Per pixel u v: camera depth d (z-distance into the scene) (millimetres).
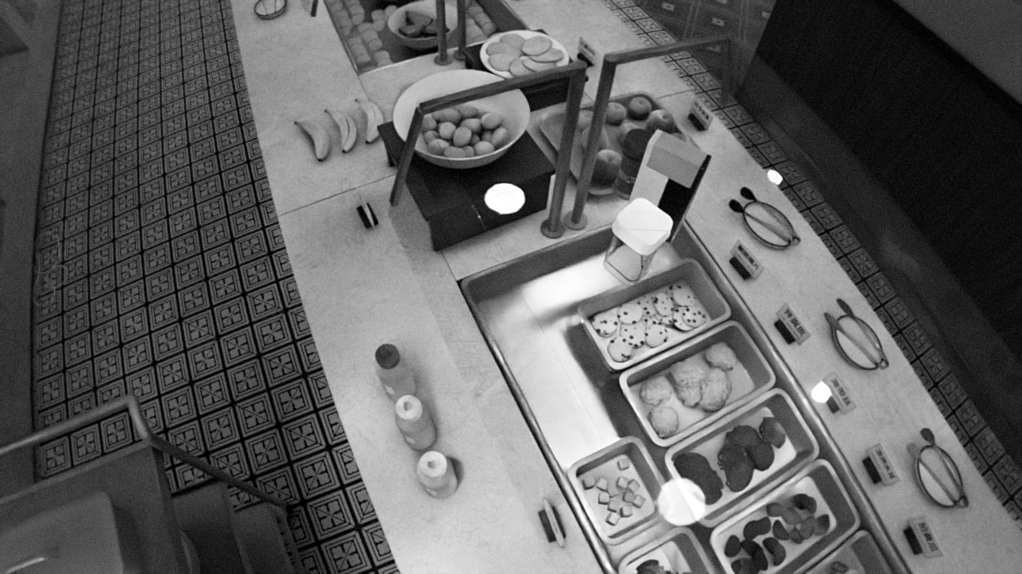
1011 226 1665
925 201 2002
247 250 2229
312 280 1141
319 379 1973
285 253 2230
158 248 2214
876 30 1891
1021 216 1618
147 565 847
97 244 2210
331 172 1290
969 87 1630
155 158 2481
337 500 1765
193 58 2895
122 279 2127
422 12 1721
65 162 2462
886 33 1854
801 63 2353
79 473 914
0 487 1476
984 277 1839
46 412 1806
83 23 3127
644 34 3131
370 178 1284
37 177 2333
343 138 1310
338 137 1349
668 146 558
